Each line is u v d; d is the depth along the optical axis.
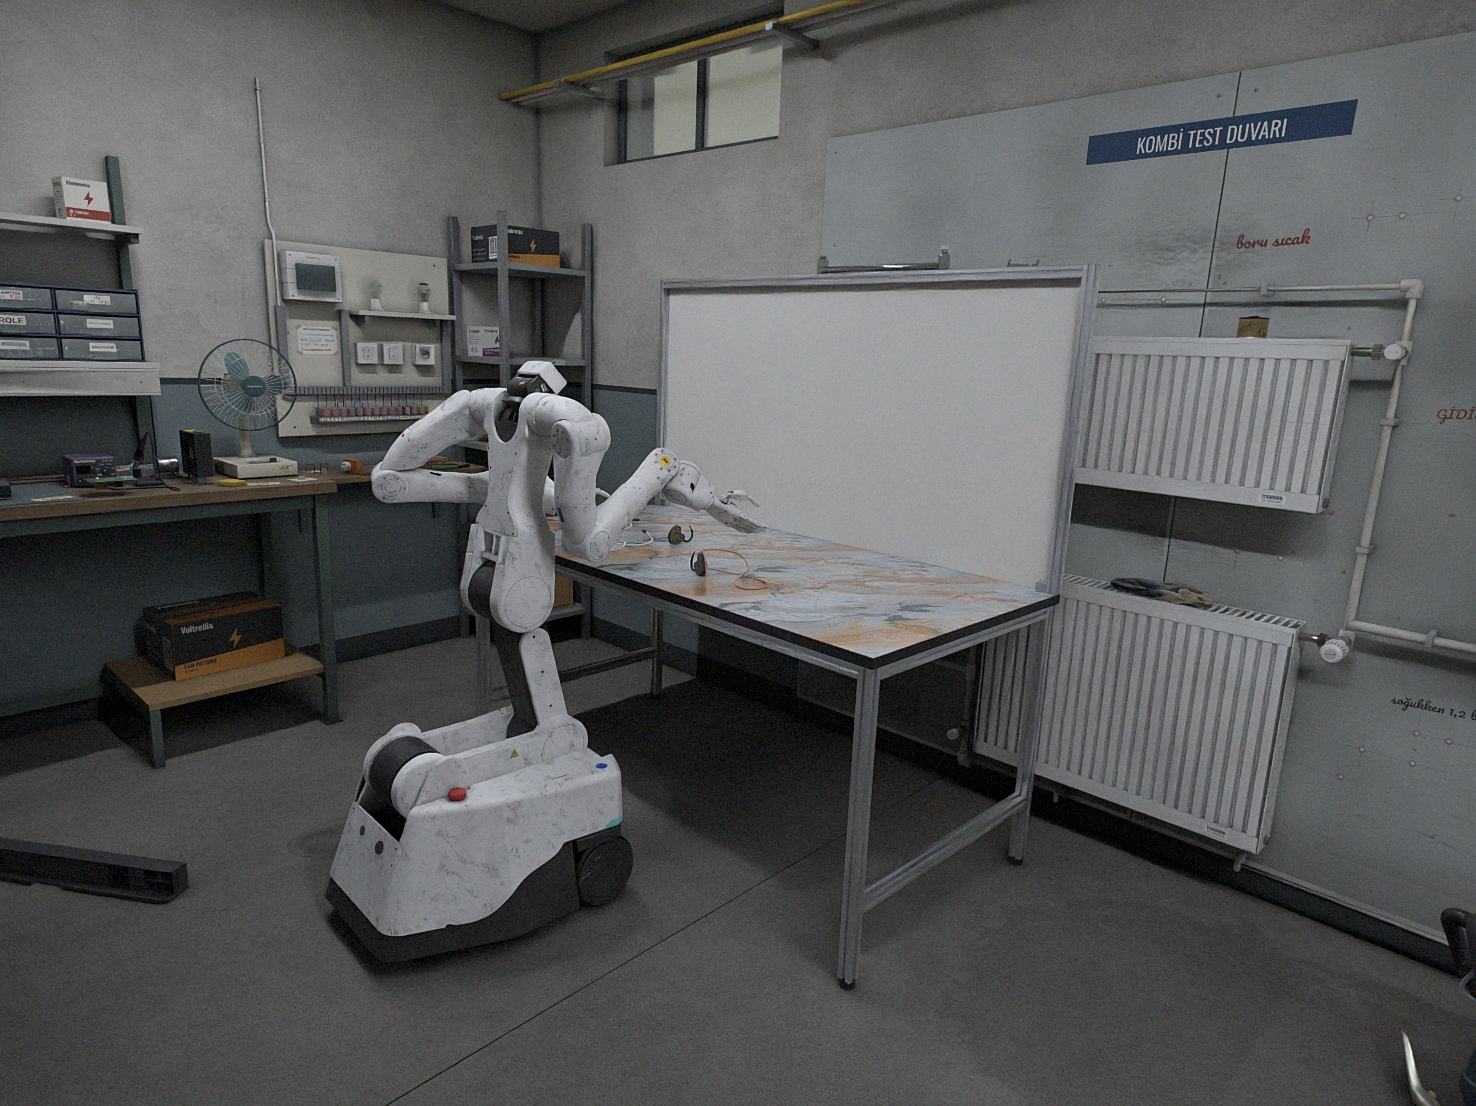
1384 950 2.332
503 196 4.193
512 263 3.817
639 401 4.026
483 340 4.068
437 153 3.939
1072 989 2.133
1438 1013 2.118
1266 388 2.219
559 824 2.205
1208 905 2.484
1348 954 2.309
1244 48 2.296
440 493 2.389
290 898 2.362
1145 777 2.528
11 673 3.189
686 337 3.398
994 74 2.737
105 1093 1.762
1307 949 2.320
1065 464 2.397
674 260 3.762
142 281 3.259
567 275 4.081
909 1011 2.039
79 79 3.046
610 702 3.695
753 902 2.409
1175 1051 1.960
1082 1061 1.920
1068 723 2.661
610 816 2.287
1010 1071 1.884
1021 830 2.603
